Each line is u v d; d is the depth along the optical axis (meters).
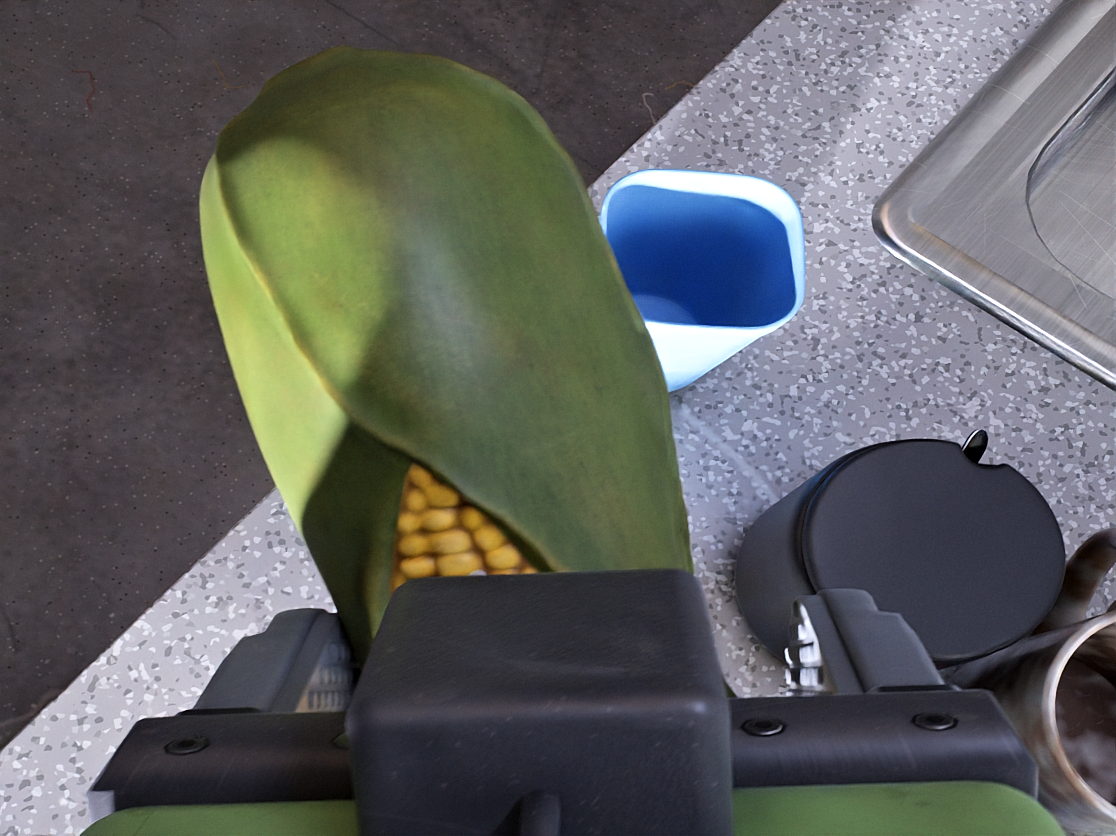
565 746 0.125
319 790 0.153
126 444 1.450
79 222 1.522
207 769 0.157
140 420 1.460
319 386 0.200
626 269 0.546
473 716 0.125
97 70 1.583
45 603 1.390
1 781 0.486
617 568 0.204
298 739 0.163
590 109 1.641
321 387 0.200
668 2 1.702
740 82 0.612
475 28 1.658
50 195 1.528
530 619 0.143
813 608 0.213
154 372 1.478
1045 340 0.586
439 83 0.211
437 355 0.197
